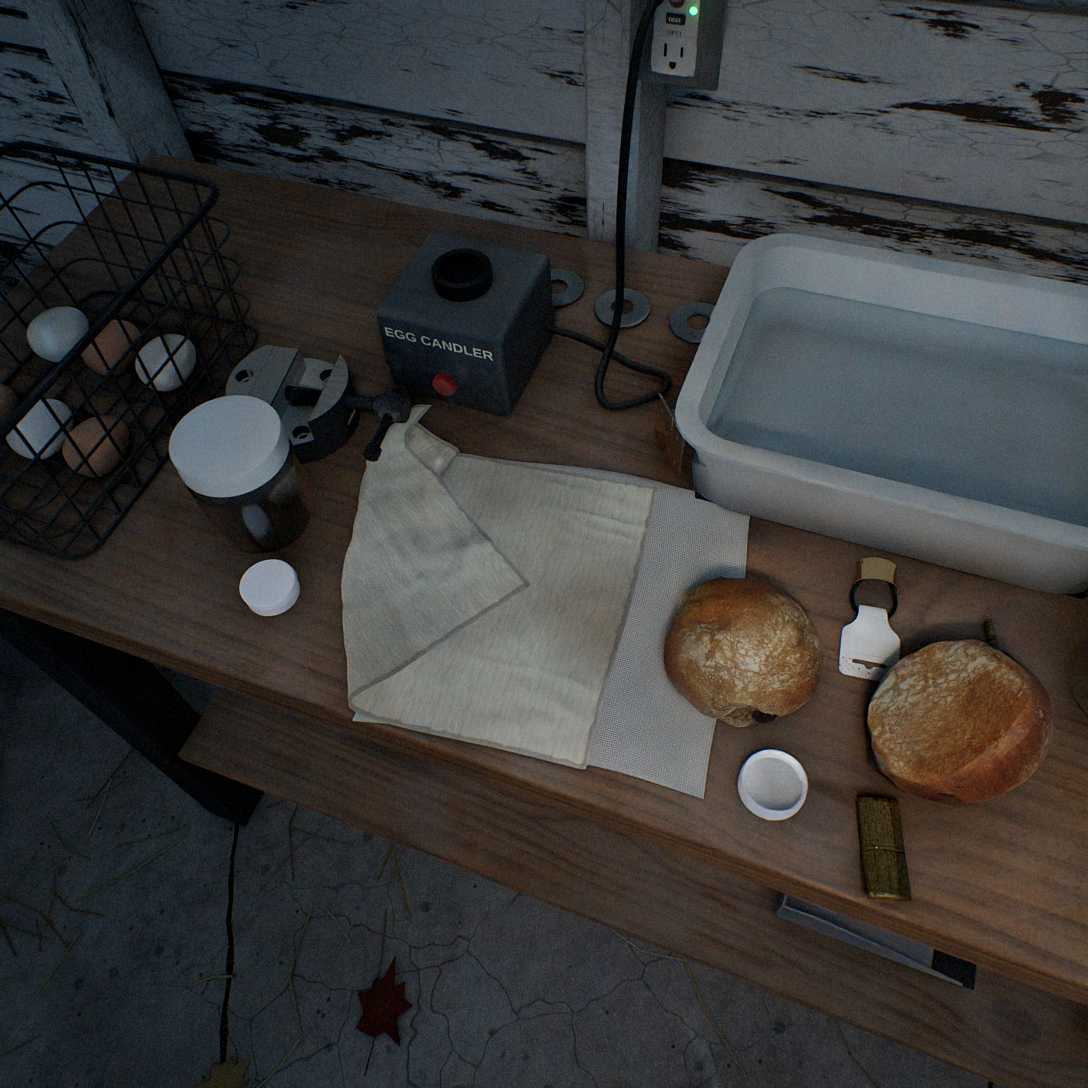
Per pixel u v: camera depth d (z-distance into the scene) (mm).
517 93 915
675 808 574
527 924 1354
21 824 1488
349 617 653
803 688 576
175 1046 1295
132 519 729
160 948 1368
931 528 617
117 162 744
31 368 828
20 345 851
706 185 918
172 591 689
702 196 930
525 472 728
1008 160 794
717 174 906
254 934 1370
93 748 1554
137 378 811
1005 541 600
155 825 1472
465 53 901
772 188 895
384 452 742
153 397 796
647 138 830
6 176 1331
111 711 1082
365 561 678
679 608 653
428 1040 1278
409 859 1417
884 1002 1005
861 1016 998
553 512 705
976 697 528
